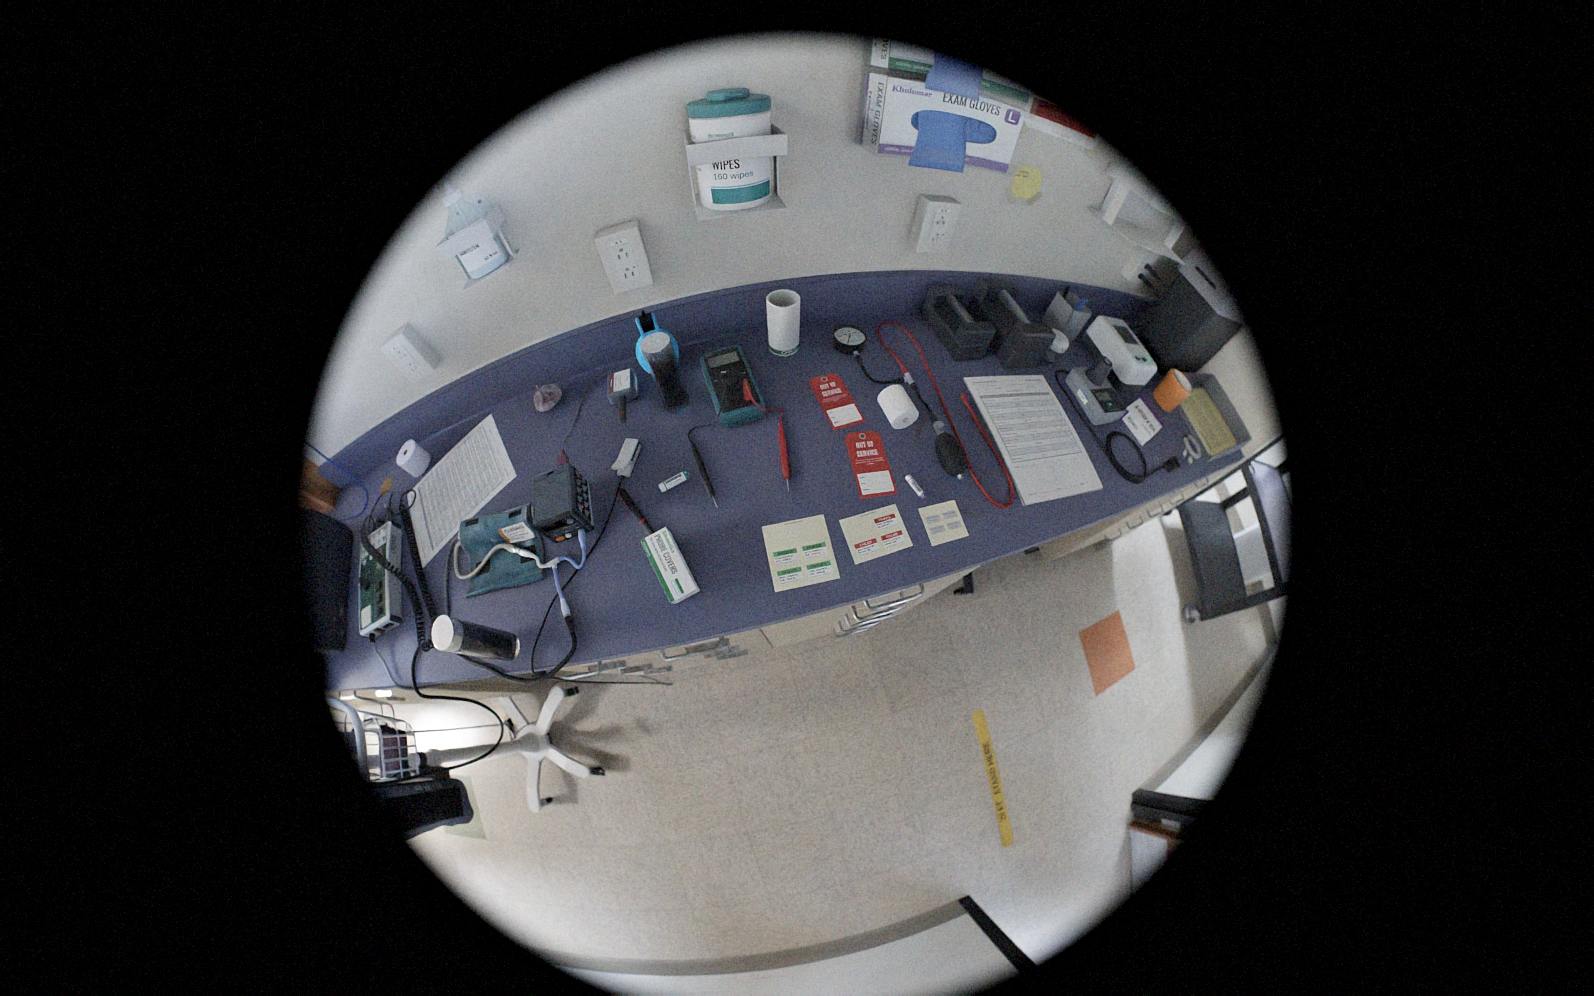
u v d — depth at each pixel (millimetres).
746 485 588
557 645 492
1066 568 1476
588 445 615
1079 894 908
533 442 620
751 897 1003
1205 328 546
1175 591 1425
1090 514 581
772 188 440
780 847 1088
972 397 665
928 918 925
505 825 1025
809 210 514
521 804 1074
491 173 278
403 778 385
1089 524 588
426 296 388
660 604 520
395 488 587
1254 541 1251
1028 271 691
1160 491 607
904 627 1391
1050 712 1253
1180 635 1338
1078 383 660
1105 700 1254
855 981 675
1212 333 565
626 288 534
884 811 1140
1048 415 656
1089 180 435
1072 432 644
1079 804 1090
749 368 633
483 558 533
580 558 541
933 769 1194
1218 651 1285
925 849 1074
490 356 568
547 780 1129
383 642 464
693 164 320
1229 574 1255
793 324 623
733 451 610
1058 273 696
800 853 1079
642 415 637
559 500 498
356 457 550
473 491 582
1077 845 1014
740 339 707
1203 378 728
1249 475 938
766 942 919
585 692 1274
